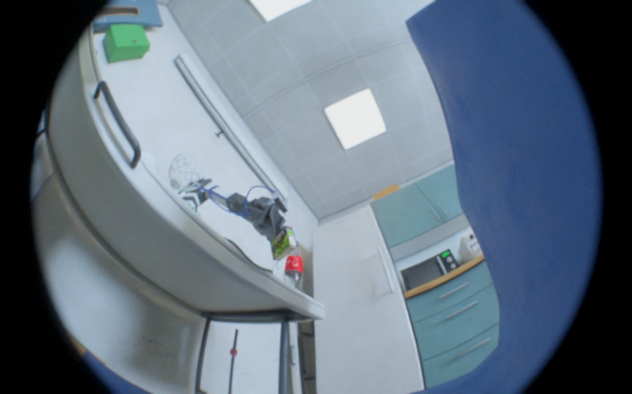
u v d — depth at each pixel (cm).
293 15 112.8
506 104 6.8
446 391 7.9
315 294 113.7
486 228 19.5
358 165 223.9
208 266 28.8
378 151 212.1
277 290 30.8
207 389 31.5
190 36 106.8
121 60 34.9
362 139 201.3
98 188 16.3
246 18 108.6
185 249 25.6
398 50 135.1
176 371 27.7
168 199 18.2
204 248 20.9
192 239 19.7
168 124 80.9
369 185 243.1
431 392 9.9
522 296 7.7
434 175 178.1
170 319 43.2
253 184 154.6
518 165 8.3
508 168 10.2
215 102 124.8
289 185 232.5
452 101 16.5
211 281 33.1
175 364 30.1
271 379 63.2
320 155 214.4
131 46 33.3
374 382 50.7
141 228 22.7
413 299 84.2
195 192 63.3
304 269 170.9
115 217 21.1
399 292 86.4
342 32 126.8
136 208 19.6
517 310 7.8
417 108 176.1
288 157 214.5
